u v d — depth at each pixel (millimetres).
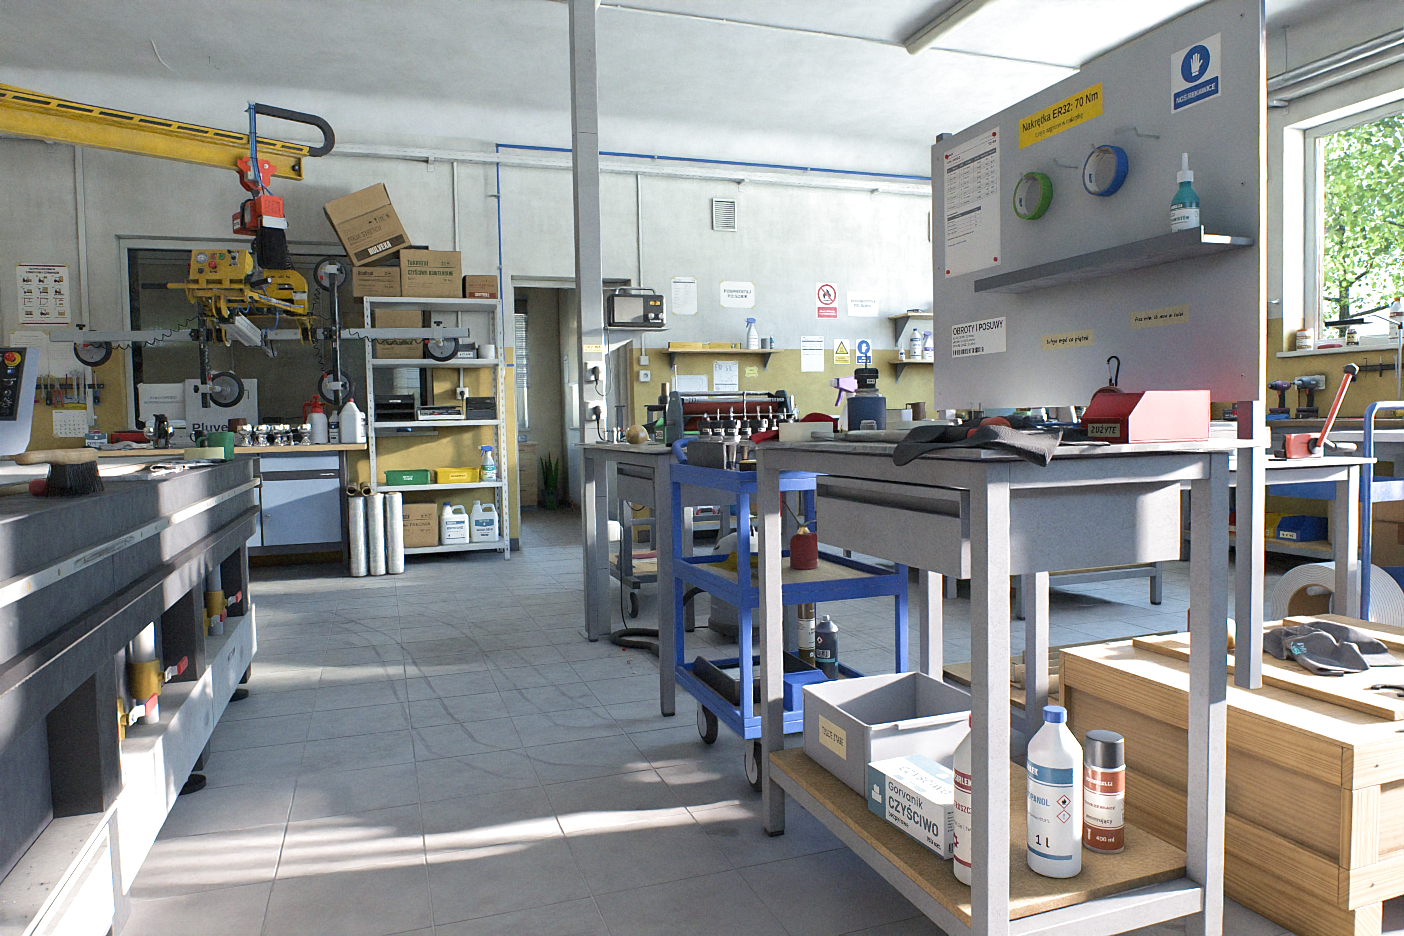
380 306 6378
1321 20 5374
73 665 1379
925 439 1465
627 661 3641
